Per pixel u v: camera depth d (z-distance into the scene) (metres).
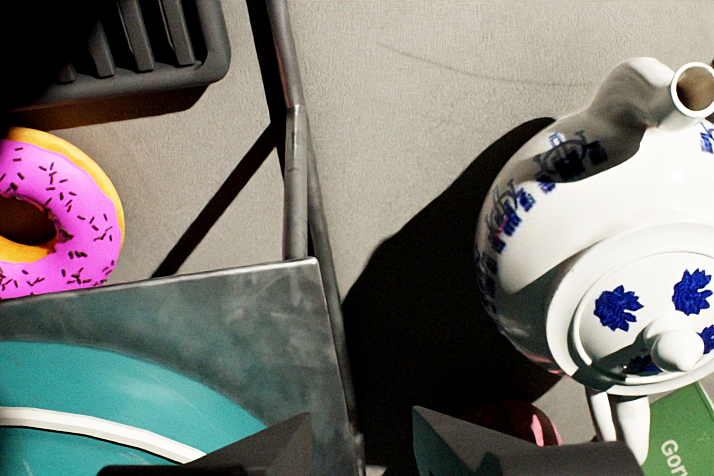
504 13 0.414
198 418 0.305
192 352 0.324
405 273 0.497
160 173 0.451
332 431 0.352
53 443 0.268
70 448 0.268
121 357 0.308
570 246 0.372
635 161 0.365
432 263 0.494
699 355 0.355
